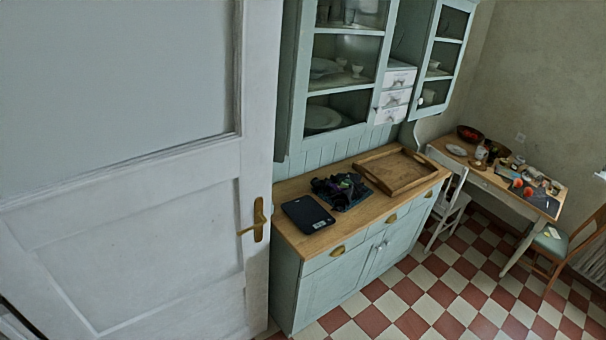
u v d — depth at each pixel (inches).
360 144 69.85
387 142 77.51
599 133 67.15
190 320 44.52
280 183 58.48
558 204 69.49
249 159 35.09
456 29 56.16
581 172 74.09
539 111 81.33
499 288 78.29
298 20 30.45
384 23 38.66
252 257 45.68
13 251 20.49
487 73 92.94
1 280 20.55
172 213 32.07
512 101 88.30
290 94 35.79
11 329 23.31
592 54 63.16
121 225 28.19
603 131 66.05
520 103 86.10
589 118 68.63
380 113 49.58
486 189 80.82
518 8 76.44
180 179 30.02
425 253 89.73
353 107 50.84
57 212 22.22
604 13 57.26
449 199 85.74
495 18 83.84
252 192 38.28
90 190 23.67
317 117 49.31
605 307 69.89
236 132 32.17
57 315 26.46
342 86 41.34
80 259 26.38
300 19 30.14
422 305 73.50
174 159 28.38
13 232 19.92
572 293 75.45
